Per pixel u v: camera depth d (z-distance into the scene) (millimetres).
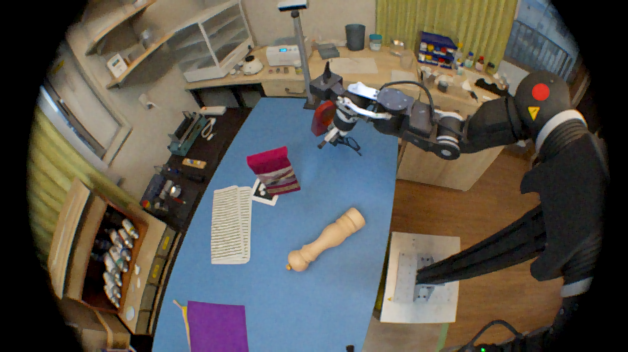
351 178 617
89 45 361
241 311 448
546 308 644
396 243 772
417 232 1227
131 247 597
